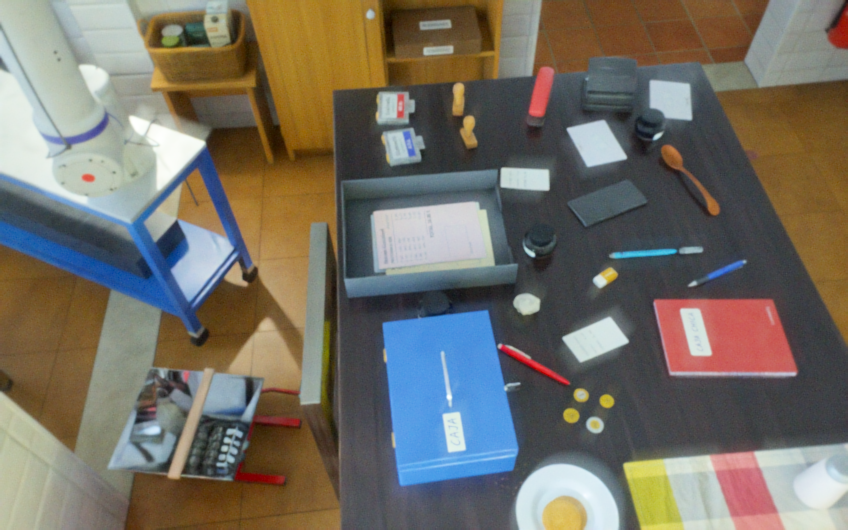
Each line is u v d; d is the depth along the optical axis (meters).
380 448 1.119
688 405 1.164
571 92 1.640
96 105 1.693
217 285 2.439
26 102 2.210
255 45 2.795
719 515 1.057
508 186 1.457
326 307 1.330
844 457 0.998
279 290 2.641
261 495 2.180
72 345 2.503
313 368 1.217
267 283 2.661
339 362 1.214
